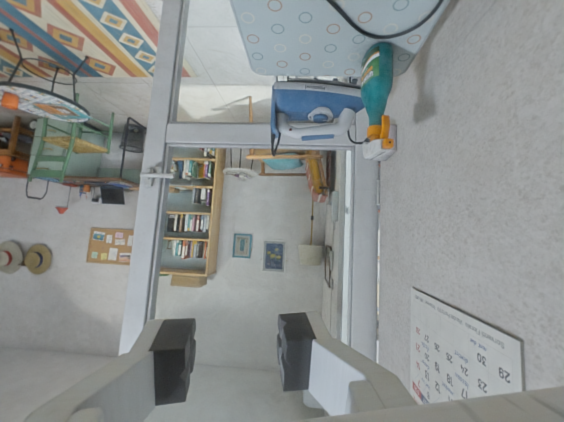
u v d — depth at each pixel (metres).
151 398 0.070
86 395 0.054
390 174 0.784
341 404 0.070
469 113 0.412
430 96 0.548
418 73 0.614
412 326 0.571
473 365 0.367
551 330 0.262
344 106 0.668
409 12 0.436
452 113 0.461
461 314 0.400
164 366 0.071
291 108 0.666
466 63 0.426
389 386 0.061
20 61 1.707
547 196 0.273
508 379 0.306
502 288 0.328
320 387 0.076
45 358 2.938
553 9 0.276
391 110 0.802
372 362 0.068
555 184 0.265
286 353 0.077
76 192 3.358
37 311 3.193
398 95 0.745
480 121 0.385
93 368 2.786
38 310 3.194
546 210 0.273
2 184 3.436
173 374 0.072
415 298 0.563
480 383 0.352
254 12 0.452
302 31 0.489
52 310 3.183
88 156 3.153
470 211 0.398
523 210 0.302
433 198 0.515
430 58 0.556
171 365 0.071
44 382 2.495
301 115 0.692
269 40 0.516
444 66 0.496
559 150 0.262
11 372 2.631
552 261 0.264
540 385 0.271
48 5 1.471
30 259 3.154
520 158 0.310
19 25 1.633
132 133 3.403
